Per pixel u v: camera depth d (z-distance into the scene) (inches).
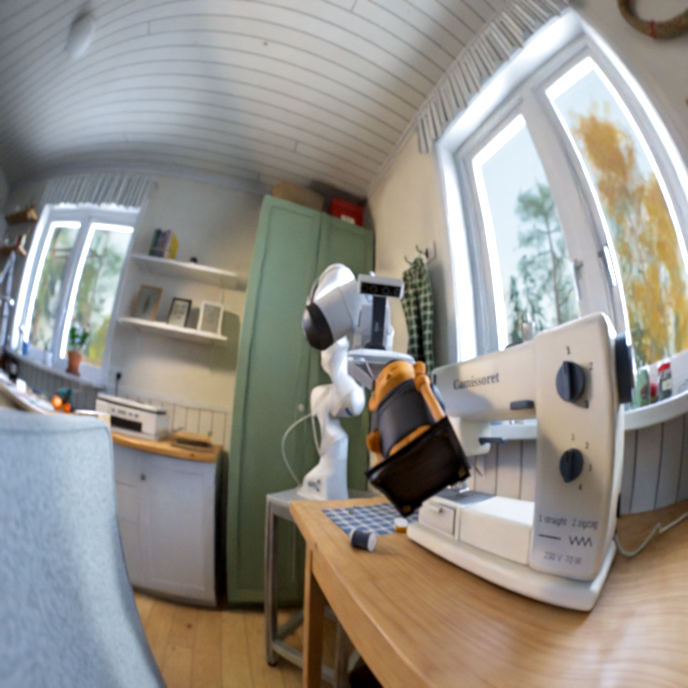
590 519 6.73
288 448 52.51
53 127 26.09
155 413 46.04
